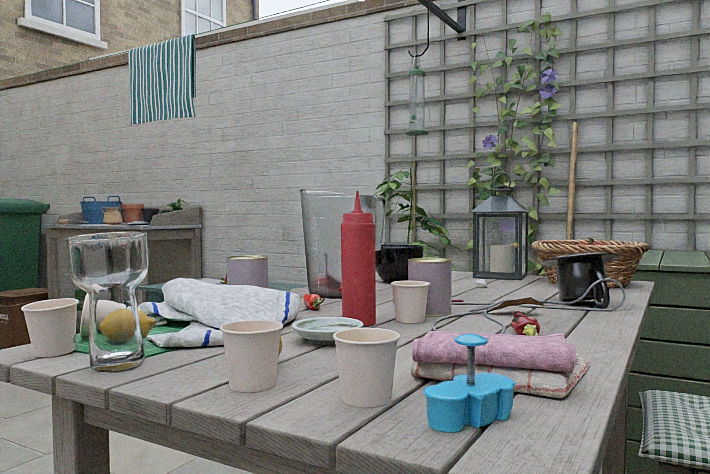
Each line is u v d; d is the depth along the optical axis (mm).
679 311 1600
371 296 845
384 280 1355
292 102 3117
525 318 769
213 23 9031
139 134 3760
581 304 1036
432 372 562
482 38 2567
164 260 3684
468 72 2606
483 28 2536
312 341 734
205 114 3451
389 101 2816
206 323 777
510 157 2447
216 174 3424
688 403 1206
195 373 600
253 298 843
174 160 3602
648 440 1026
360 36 2886
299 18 3058
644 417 1163
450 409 434
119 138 3864
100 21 7288
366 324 841
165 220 3239
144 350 690
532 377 520
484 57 2566
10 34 6314
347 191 2960
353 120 2925
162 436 630
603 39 2314
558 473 368
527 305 1004
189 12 8574
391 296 1142
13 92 4492
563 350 515
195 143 3503
